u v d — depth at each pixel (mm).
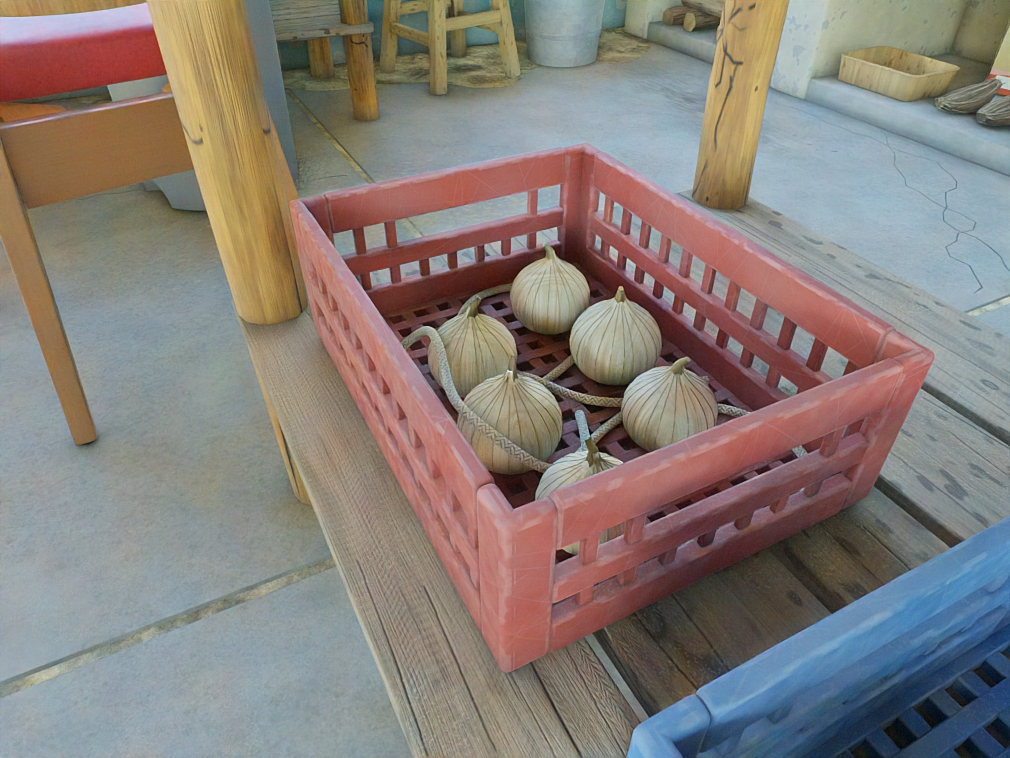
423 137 1846
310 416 597
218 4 529
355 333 527
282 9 1921
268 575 794
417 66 2338
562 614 405
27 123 765
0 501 878
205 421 992
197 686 694
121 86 1364
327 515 513
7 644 729
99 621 749
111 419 995
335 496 528
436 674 420
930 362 433
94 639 733
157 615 755
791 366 531
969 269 1324
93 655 723
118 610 759
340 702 682
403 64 2355
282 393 620
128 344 1133
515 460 491
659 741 252
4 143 760
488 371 557
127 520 855
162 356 1109
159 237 1414
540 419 491
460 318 564
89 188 832
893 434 469
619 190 662
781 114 1989
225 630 741
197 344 1134
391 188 624
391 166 1697
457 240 687
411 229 1452
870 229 1449
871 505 522
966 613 363
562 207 727
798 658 276
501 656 399
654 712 410
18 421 991
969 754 385
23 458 935
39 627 744
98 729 662
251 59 570
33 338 1145
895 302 737
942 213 1506
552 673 420
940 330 698
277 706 679
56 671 710
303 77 2240
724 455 381
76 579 790
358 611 454
